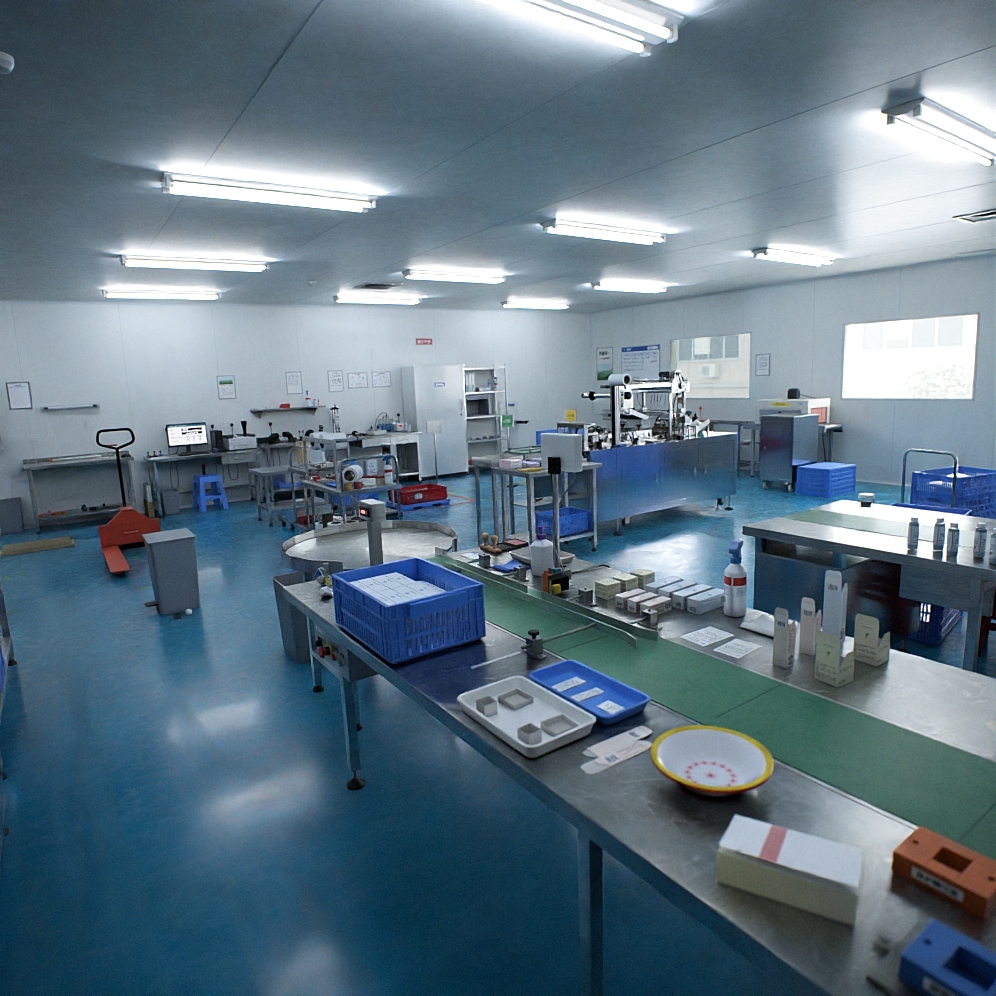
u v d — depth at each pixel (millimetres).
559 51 2467
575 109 3026
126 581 5531
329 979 1696
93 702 3328
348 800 2465
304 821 2349
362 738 2905
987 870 911
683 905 973
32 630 4415
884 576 3156
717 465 7155
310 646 3341
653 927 1822
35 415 7971
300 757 2769
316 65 2488
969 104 3042
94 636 4267
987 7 2185
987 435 7579
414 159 3623
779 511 7196
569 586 2409
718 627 1965
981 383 7558
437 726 2984
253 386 9406
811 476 8005
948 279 7691
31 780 2642
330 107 2881
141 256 5672
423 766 2672
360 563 2886
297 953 1781
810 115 3167
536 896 1959
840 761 1255
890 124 3106
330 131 3158
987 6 2178
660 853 1039
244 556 6225
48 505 8161
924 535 2895
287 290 8197
